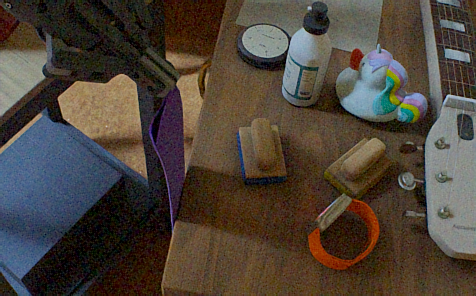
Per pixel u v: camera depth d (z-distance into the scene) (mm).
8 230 1124
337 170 598
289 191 602
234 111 657
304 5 765
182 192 595
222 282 542
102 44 438
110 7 439
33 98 707
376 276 552
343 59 714
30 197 1171
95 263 1205
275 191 602
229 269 550
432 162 576
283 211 589
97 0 436
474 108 609
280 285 543
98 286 1329
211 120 648
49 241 1118
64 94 1648
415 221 589
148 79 456
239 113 656
